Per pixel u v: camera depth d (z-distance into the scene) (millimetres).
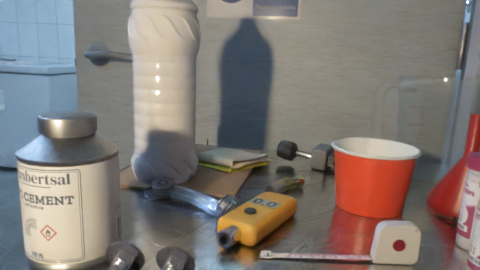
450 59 789
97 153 302
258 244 361
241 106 885
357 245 367
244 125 893
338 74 833
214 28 859
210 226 394
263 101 874
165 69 461
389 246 332
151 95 468
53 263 301
